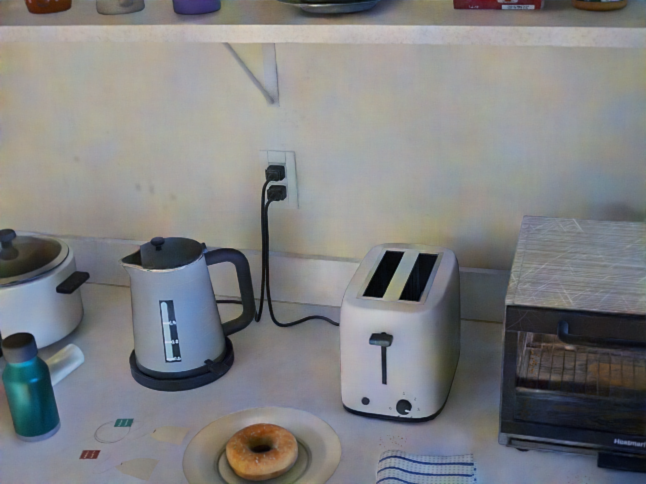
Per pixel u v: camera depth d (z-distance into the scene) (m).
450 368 1.379
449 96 1.470
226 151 1.636
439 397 1.329
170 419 1.378
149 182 1.713
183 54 1.578
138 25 1.272
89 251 1.802
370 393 1.325
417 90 1.482
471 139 1.490
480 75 1.441
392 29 1.168
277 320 1.651
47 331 1.556
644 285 1.166
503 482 1.201
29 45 1.663
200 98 1.606
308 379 1.462
